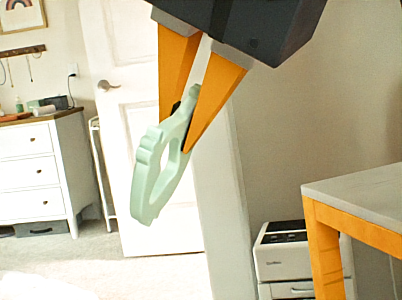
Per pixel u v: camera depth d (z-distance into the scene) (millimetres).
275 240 1753
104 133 3167
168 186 448
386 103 1851
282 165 1955
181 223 3169
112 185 3213
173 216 3172
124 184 3197
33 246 3799
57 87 4129
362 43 1833
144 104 3101
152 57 3045
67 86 4112
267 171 1969
